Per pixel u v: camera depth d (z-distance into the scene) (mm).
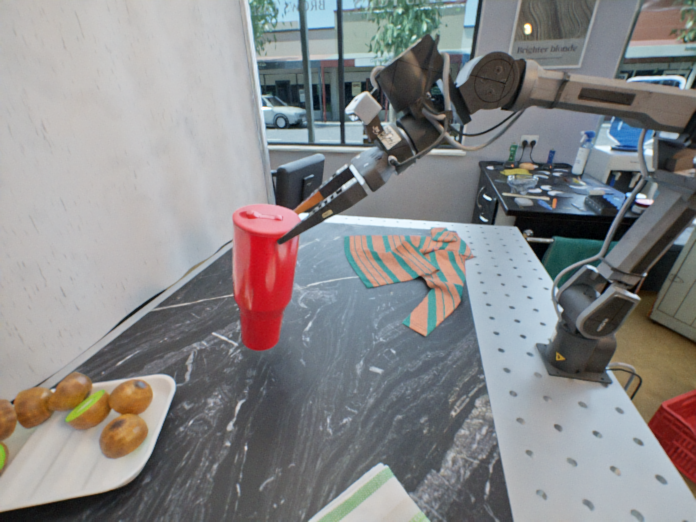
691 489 1159
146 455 404
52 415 476
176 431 463
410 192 2662
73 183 582
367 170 363
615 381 537
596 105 362
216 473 411
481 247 1010
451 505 376
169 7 753
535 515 368
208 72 892
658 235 427
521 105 373
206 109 905
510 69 345
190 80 840
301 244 1041
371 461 422
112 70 627
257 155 1215
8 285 491
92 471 407
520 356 591
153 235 760
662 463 418
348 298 761
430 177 2565
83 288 608
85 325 614
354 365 572
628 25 1877
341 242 1051
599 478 403
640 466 415
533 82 355
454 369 561
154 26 711
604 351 524
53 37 529
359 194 368
